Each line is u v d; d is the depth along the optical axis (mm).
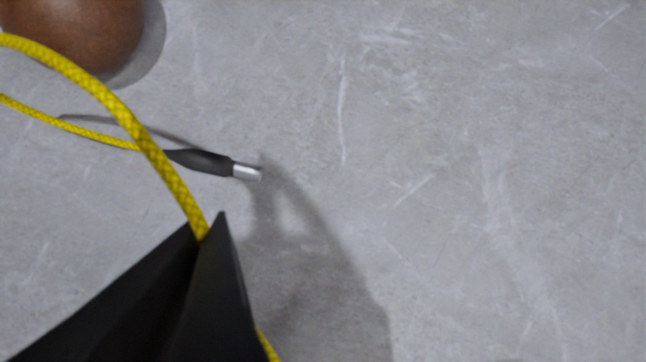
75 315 80
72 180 218
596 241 218
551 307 210
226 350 68
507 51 243
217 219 108
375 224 217
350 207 219
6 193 215
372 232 216
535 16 249
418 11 248
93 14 187
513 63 241
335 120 230
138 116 227
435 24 246
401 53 241
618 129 234
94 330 76
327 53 239
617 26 249
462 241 216
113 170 220
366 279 210
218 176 221
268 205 218
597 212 222
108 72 233
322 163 224
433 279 211
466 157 227
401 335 205
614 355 206
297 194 220
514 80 239
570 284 213
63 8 182
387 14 247
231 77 234
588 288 213
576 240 218
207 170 214
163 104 229
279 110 230
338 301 208
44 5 181
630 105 237
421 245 215
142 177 219
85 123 225
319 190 220
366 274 211
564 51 244
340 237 215
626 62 244
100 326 77
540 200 223
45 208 214
